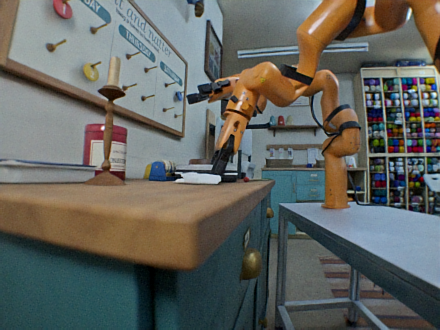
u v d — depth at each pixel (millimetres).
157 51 895
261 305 795
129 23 708
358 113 2894
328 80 899
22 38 381
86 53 543
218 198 168
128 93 726
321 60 2790
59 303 126
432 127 2429
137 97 776
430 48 381
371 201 2750
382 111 2611
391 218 636
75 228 111
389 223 569
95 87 582
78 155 551
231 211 161
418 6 373
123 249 103
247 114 589
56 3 424
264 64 524
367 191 2586
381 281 325
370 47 2383
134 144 793
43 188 190
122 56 686
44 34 425
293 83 590
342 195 896
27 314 133
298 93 575
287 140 3236
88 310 120
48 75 438
